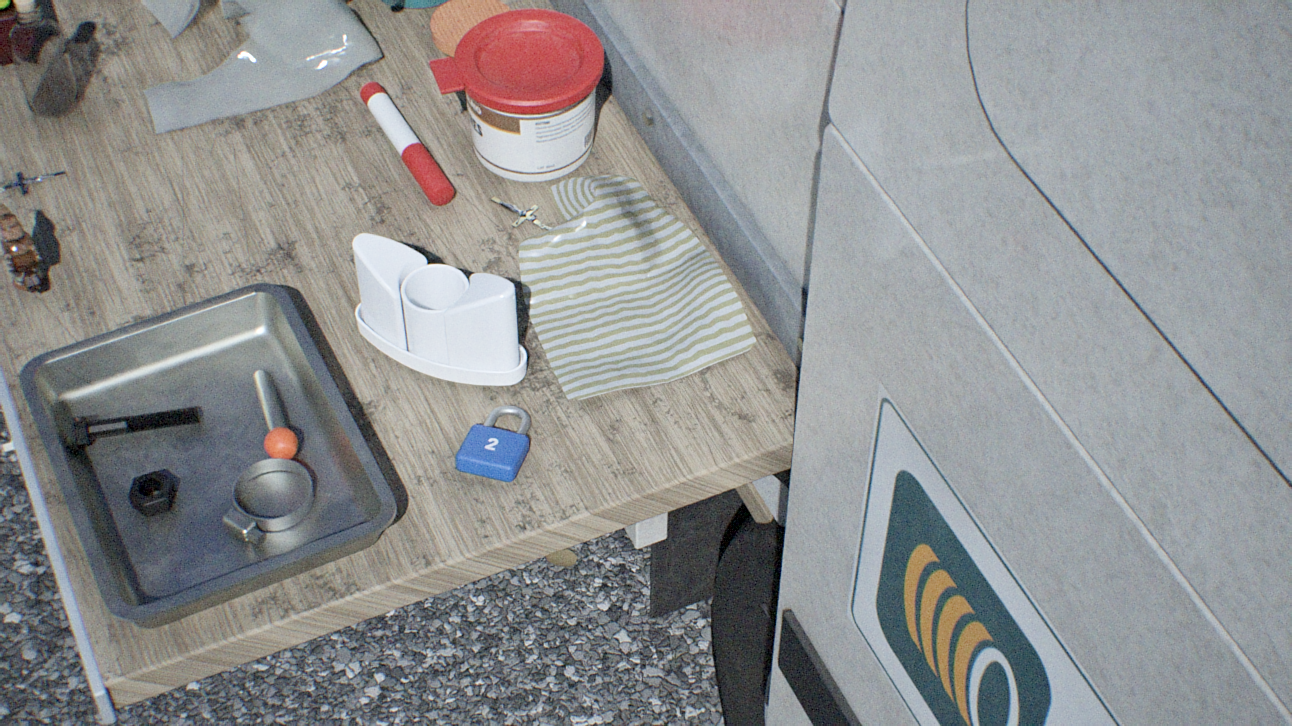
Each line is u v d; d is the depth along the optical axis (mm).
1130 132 810
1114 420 884
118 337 1304
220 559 1225
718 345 1337
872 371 1117
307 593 1212
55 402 1302
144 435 1290
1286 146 724
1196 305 799
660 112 1435
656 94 1446
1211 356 799
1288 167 726
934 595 1134
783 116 1256
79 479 1254
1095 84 824
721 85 1339
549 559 2307
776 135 1277
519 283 1387
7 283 1384
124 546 1231
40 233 1417
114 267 1395
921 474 1096
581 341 1347
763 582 1673
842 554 1256
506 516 1252
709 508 1962
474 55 1421
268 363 1332
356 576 1220
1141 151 806
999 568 1040
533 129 1412
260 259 1401
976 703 1127
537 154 1432
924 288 1018
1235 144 751
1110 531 914
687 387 1324
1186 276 800
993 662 1086
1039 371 932
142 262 1399
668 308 1365
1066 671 1004
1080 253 874
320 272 1393
